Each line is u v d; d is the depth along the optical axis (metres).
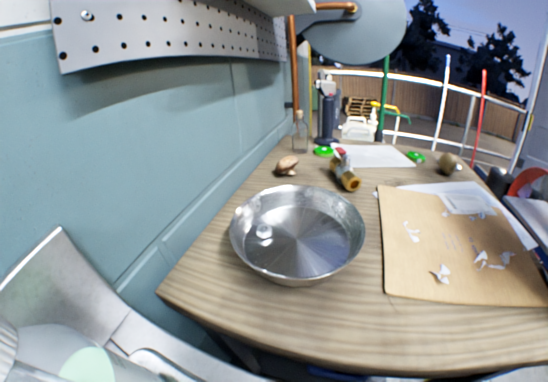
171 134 0.205
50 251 0.087
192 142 0.241
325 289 0.186
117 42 0.099
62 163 0.102
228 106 0.303
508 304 0.103
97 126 0.124
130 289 0.172
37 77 0.066
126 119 0.149
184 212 0.249
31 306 0.067
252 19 0.270
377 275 0.189
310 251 0.215
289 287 0.194
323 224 0.249
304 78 0.820
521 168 0.914
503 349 0.075
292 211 0.277
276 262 0.208
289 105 0.574
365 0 0.357
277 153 0.486
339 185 0.343
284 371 0.560
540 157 0.747
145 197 0.185
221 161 0.312
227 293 0.193
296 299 0.181
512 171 1.000
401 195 0.293
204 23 0.176
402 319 0.144
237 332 0.160
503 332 0.088
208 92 0.250
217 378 0.110
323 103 0.460
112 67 0.120
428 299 0.149
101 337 0.119
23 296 0.063
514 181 0.841
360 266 0.203
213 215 0.311
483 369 0.079
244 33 0.258
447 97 5.845
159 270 0.211
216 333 0.252
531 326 0.072
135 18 0.103
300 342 0.146
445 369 0.093
